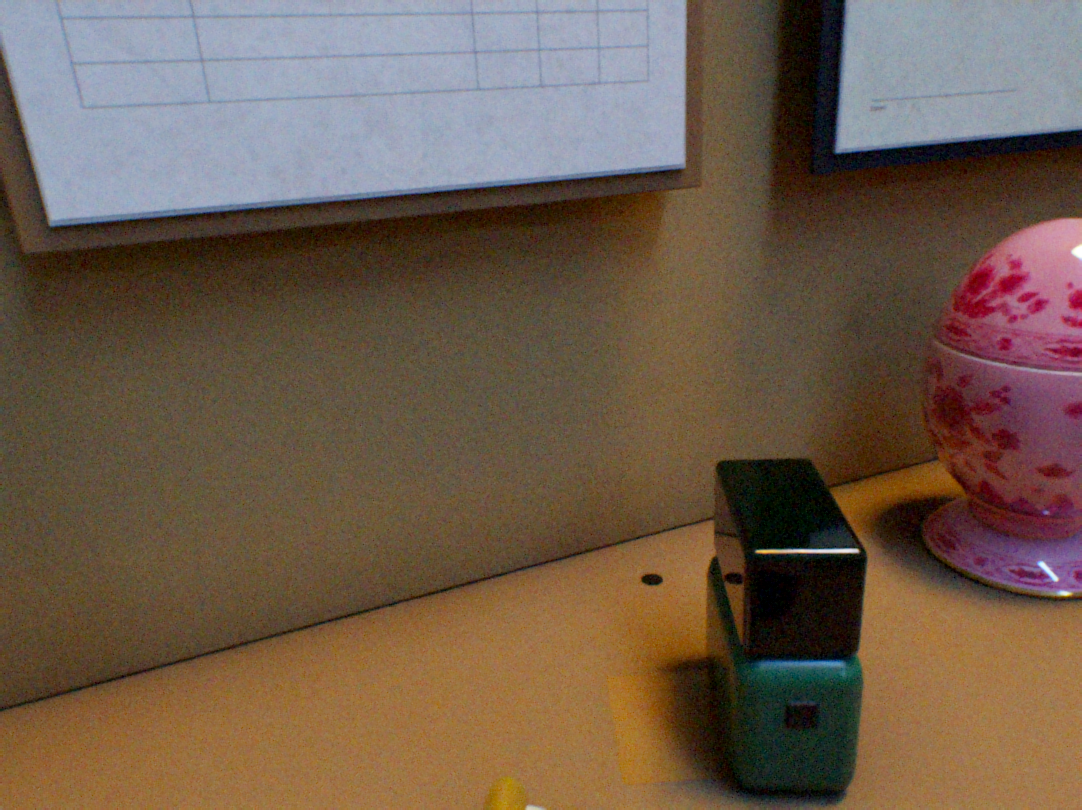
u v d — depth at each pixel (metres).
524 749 0.257
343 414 0.303
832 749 0.223
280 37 0.235
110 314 0.263
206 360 0.278
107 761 0.262
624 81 0.278
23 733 0.277
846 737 0.223
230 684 0.294
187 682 0.297
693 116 0.295
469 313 0.309
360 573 0.325
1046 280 0.287
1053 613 0.307
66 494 0.274
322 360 0.293
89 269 0.257
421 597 0.340
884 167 0.364
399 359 0.304
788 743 0.224
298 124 0.243
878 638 0.299
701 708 0.269
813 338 0.378
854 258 0.373
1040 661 0.283
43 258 0.251
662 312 0.342
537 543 0.354
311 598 0.320
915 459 0.430
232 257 0.271
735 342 0.362
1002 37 0.335
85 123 0.223
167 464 0.284
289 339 0.287
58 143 0.222
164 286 0.266
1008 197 0.398
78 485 0.275
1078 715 0.258
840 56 0.310
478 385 0.320
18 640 0.283
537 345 0.325
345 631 0.320
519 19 0.259
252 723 0.275
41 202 0.227
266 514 0.303
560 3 0.262
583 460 0.350
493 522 0.342
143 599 0.295
